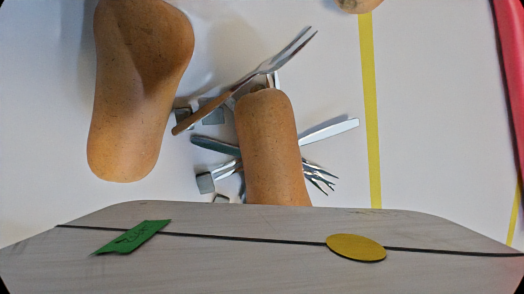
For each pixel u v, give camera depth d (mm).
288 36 184
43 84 159
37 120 164
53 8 148
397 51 207
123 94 126
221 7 168
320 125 213
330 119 213
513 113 248
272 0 173
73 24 152
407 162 248
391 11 195
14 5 142
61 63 157
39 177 176
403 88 220
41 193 180
